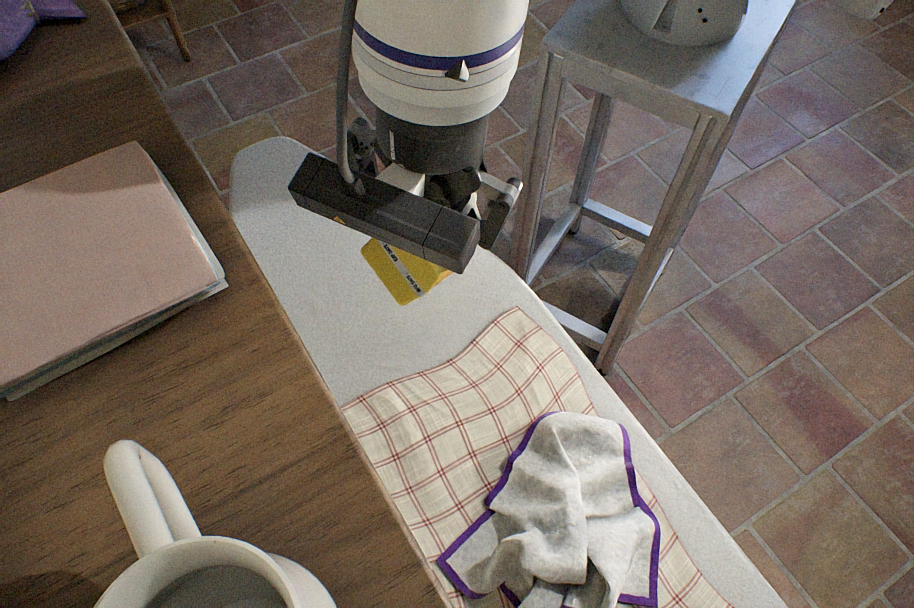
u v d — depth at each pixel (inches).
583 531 24.90
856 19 99.50
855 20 99.37
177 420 11.22
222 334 12.09
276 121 86.51
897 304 73.40
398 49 13.98
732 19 41.01
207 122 86.23
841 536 60.35
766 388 67.85
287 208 34.79
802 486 62.70
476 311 31.72
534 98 45.56
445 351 30.58
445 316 31.55
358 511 10.49
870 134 87.00
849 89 91.45
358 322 31.30
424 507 26.85
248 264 12.89
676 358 69.48
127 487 7.65
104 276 11.86
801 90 91.20
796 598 57.58
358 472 10.81
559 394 29.50
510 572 25.16
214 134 85.12
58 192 12.85
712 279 74.75
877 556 59.48
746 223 78.97
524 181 52.43
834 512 61.46
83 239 12.28
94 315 11.45
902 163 84.39
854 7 33.92
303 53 93.56
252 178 35.82
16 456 10.86
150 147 14.44
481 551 25.91
